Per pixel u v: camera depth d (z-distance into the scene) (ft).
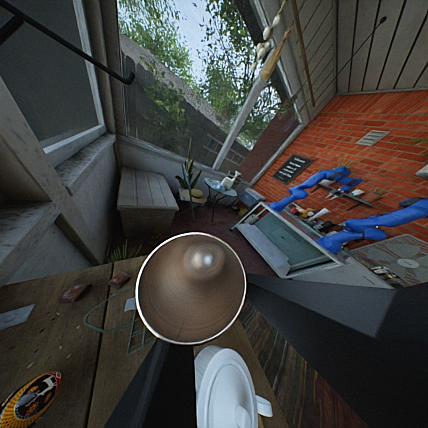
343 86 4.415
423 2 2.257
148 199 2.767
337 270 3.790
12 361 0.412
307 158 5.618
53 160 1.110
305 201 5.738
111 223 3.027
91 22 1.811
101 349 0.509
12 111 0.590
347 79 4.132
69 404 0.398
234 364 0.525
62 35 1.426
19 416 0.289
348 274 3.590
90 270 0.703
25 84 0.973
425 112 3.339
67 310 0.550
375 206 4.038
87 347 0.498
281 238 5.427
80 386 0.429
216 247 0.286
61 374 0.390
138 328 0.604
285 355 2.642
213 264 0.280
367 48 3.195
